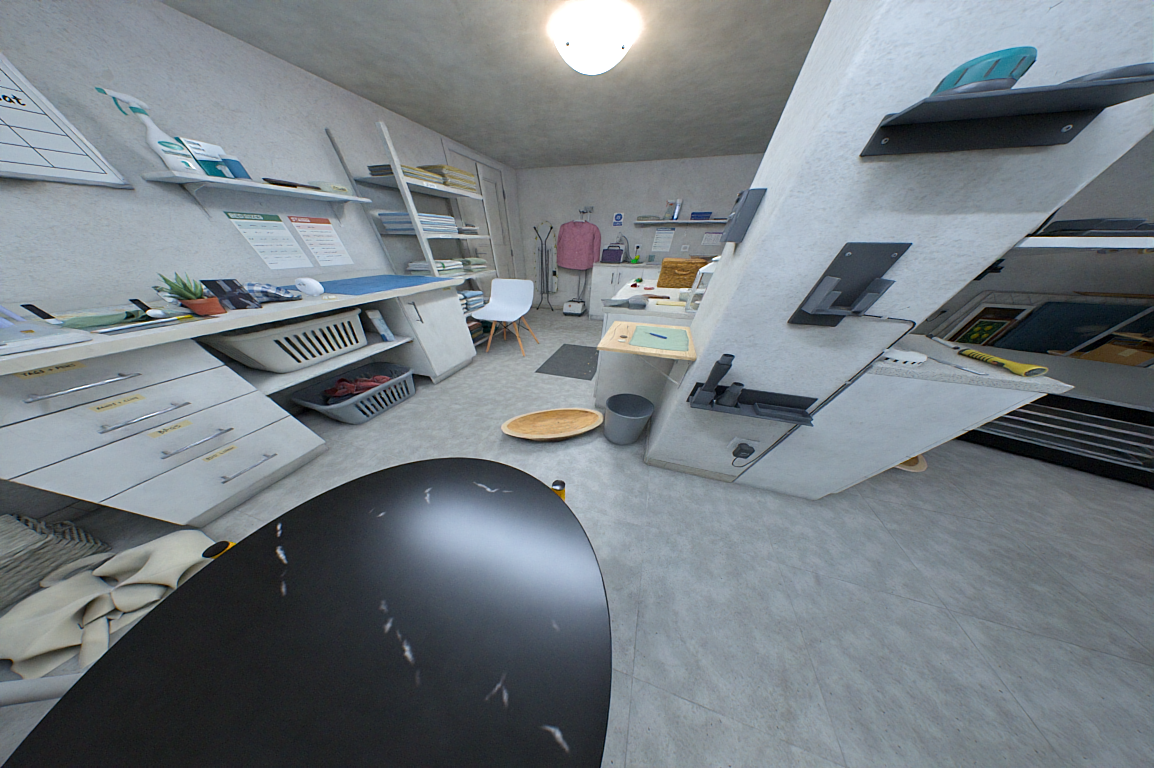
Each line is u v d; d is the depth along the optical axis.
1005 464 1.271
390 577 0.366
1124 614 0.757
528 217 3.241
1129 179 1.901
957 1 0.309
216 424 0.880
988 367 0.629
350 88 1.380
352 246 1.615
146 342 0.671
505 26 0.970
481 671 0.287
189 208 1.042
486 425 1.503
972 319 2.610
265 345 1.030
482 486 0.502
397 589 0.353
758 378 0.747
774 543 0.927
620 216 2.958
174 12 0.911
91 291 0.904
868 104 0.376
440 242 2.229
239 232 1.179
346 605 0.338
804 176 0.443
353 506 0.462
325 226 1.462
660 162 2.544
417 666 0.290
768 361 0.701
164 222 0.999
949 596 0.792
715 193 2.592
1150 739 0.565
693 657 0.671
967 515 1.029
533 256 3.580
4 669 0.641
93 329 0.693
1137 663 0.668
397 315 1.491
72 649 0.671
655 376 1.363
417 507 0.462
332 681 0.279
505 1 0.869
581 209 3.018
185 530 0.902
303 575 0.367
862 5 0.370
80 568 0.838
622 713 0.590
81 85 0.807
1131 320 1.719
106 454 0.703
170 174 0.885
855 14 0.384
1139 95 0.297
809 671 0.650
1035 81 0.330
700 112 1.598
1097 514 1.038
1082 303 2.313
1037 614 0.755
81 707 0.263
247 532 0.945
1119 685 0.634
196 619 0.324
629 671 0.648
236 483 0.969
